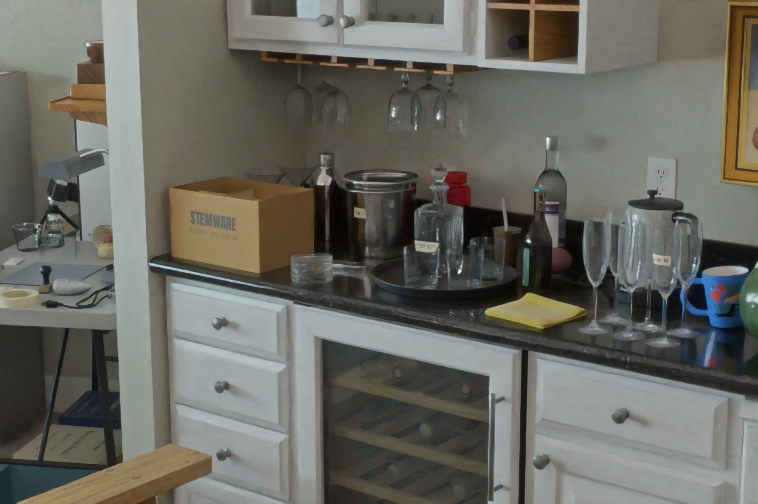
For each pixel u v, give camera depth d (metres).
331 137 3.747
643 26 3.050
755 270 2.614
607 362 2.650
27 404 4.863
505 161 3.422
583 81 3.250
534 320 2.803
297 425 3.251
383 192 3.317
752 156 3.009
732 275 2.740
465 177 3.348
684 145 3.124
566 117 3.295
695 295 3.033
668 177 3.157
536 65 2.941
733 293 2.750
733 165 3.031
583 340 2.705
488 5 2.990
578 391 2.737
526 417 2.869
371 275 3.213
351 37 3.231
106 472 3.129
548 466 2.813
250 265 3.246
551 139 3.226
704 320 2.841
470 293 3.005
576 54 3.087
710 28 3.037
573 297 3.019
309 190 3.333
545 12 2.959
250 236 3.229
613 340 2.705
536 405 2.815
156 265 3.375
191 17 3.396
